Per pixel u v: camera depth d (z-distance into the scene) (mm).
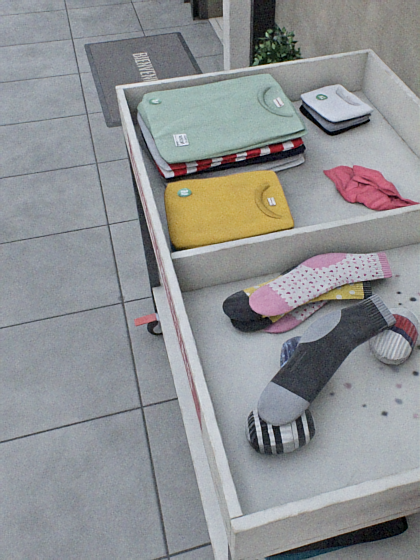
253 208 947
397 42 1375
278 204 957
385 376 775
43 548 1316
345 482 675
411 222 909
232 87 1158
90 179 2269
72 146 2429
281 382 684
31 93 2733
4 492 1407
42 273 1915
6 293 1856
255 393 760
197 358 692
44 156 2380
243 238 904
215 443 615
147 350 1690
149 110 1101
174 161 1001
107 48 3033
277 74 1216
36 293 1854
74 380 1622
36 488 1411
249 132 1043
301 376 690
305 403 672
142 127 1100
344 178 1074
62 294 1849
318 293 832
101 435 1504
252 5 2140
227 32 2001
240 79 1178
